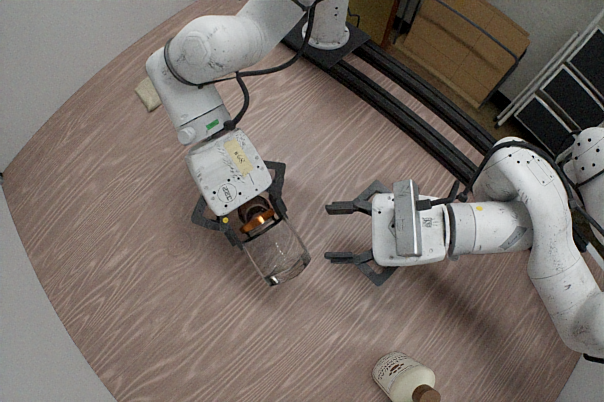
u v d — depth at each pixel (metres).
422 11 1.498
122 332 0.524
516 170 0.320
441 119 0.693
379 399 0.501
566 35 0.988
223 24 0.269
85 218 0.596
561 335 0.291
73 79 0.675
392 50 1.773
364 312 0.555
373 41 1.776
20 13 0.407
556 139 1.298
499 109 1.666
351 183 0.635
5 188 0.612
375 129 0.677
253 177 0.413
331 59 0.682
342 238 0.599
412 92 0.699
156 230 0.594
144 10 0.706
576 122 1.138
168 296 0.554
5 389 0.252
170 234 0.592
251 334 0.538
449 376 0.512
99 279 0.556
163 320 0.538
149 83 0.692
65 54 0.598
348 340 0.538
